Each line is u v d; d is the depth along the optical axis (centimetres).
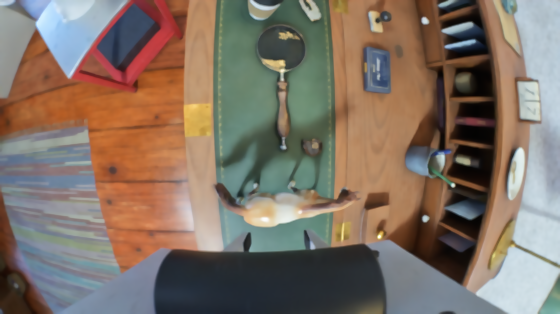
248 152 48.2
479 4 27.4
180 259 5.4
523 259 30.5
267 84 47.4
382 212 52.7
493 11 26.1
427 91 55.6
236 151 47.7
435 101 56.5
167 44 109.7
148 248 118.9
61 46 44.6
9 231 85.6
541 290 18.6
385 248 9.0
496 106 30.0
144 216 116.9
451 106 48.7
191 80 44.5
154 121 113.3
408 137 55.5
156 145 114.8
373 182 54.7
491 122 37.2
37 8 76.5
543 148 29.2
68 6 37.0
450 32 45.0
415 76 54.3
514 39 28.0
